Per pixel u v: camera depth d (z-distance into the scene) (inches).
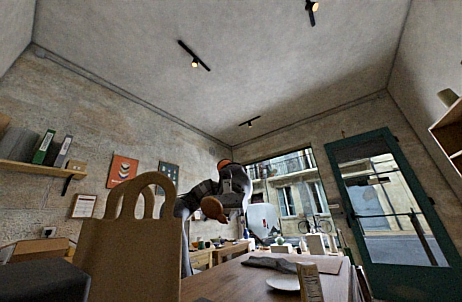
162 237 15.78
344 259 27.62
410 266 70.02
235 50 70.94
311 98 104.17
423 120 73.59
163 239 15.80
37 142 54.14
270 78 87.12
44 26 55.98
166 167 95.14
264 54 73.51
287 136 132.09
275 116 121.46
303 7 56.46
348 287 17.62
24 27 50.35
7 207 44.82
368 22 61.87
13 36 46.72
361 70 84.31
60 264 8.18
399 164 82.97
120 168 73.91
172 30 61.38
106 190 67.15
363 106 103.41
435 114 64.60
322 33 65.46
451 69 50.21
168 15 56.51
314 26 62.76
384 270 74.72
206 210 14.64
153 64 74.63
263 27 62.38
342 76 87.77
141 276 13.19
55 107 61.04
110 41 63.18
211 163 132.44
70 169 53.31
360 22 61.80
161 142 98.77
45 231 49.22
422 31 55.67
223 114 115.55
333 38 67.58
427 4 49.72
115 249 12.36
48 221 50.68
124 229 13.29
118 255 12.40
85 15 54.18
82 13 53.55
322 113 119.34
